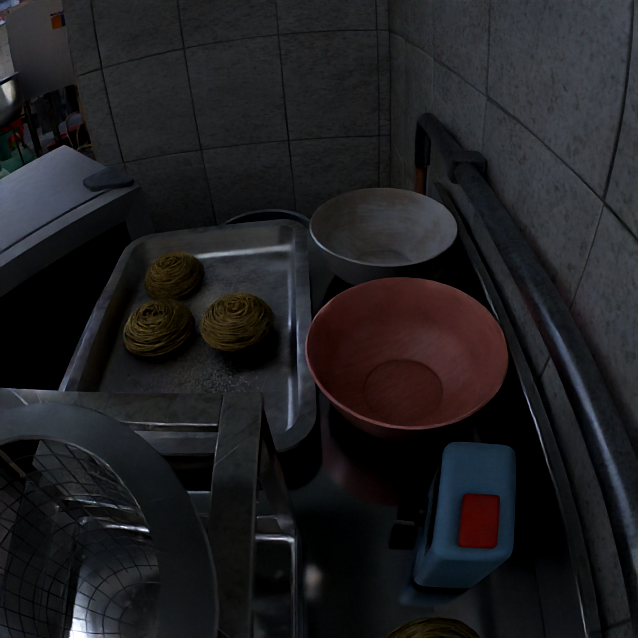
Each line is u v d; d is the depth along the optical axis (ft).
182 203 3.399
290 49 2.614
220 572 0.377
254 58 2.647
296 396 1.119
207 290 1.556
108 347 1.325
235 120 2.957
